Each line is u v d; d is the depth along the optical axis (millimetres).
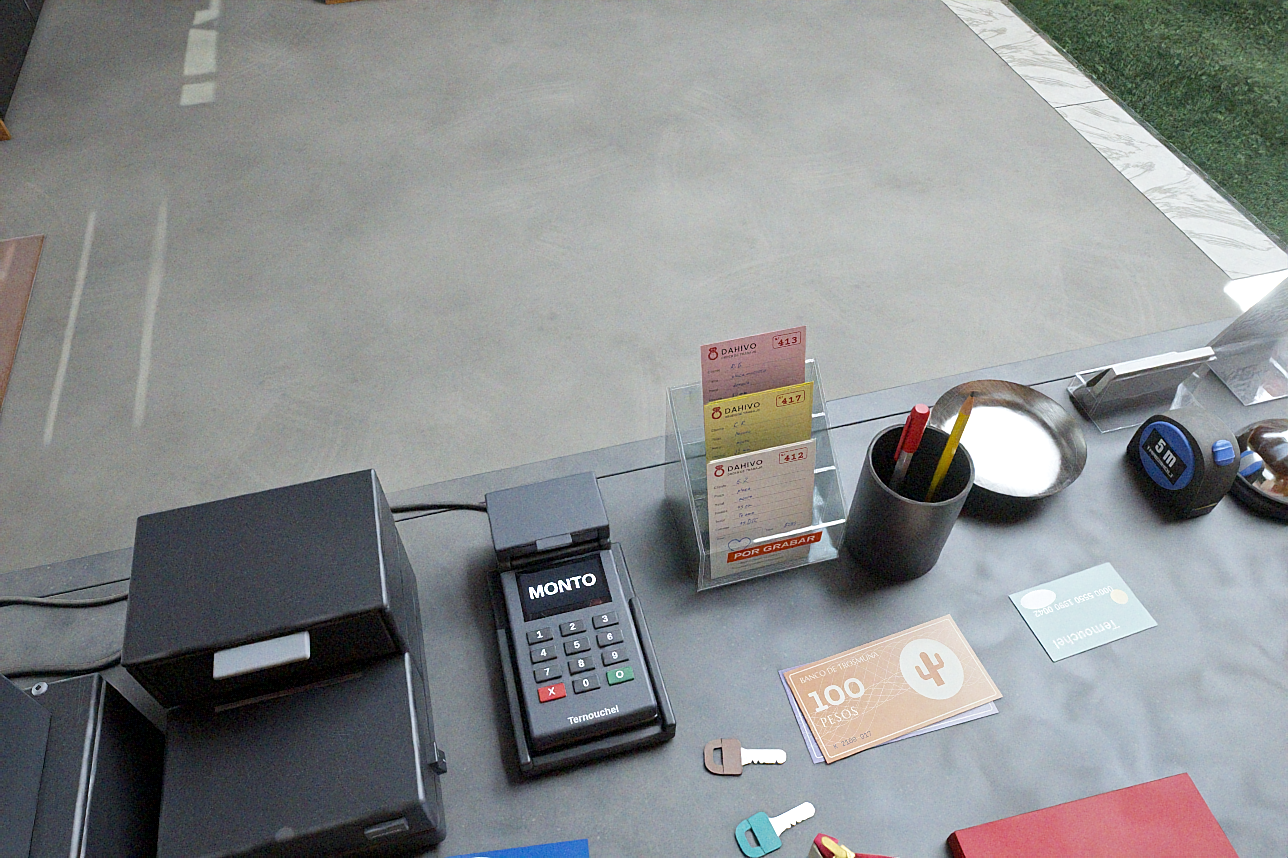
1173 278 2310
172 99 2884
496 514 625
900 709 596
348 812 485
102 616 645
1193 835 533
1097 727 590
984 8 3252
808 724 590
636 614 615
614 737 569
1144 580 660
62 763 474
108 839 480
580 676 573
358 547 522
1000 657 622
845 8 3264
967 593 654
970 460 611
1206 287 2288
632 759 578
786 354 621
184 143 2723
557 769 574
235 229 2455
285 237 2433
